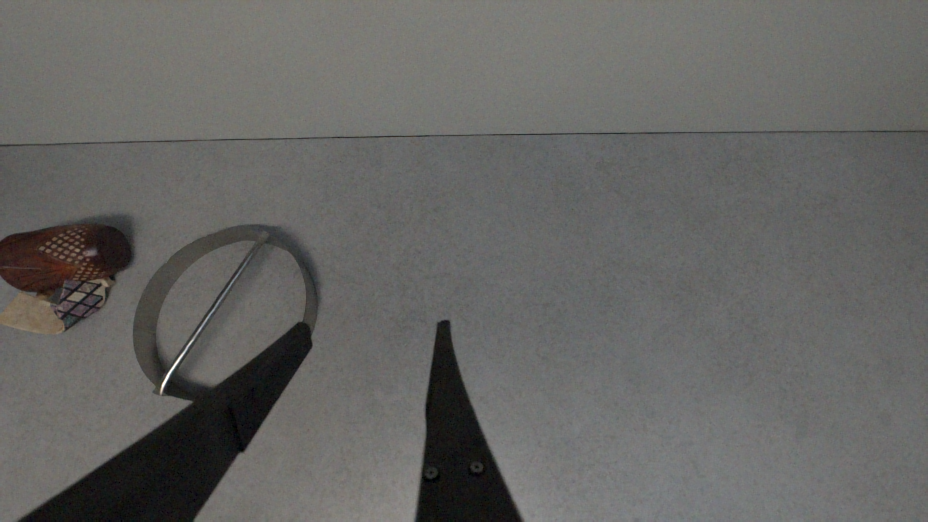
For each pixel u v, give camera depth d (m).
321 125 0.603
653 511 0.444
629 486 0.453
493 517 0.065
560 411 0.483
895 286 0.530
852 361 0.497
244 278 0.550
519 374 0.499
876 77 0.513
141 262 0.561
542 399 0.488
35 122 0.586
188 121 0.590
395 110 0.573
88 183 0.609
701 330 0.514
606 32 0.451
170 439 0.084
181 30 0.443
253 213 0.585
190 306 0.537
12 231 0.582
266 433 0.479
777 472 0.455
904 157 0.602
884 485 0.448
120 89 0.527
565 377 0.497
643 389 0.490
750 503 0.445
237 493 0.457
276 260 0.558
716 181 0.592
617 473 0.458
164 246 0.569
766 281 0.536
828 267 0.542
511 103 0.561
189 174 0.611
